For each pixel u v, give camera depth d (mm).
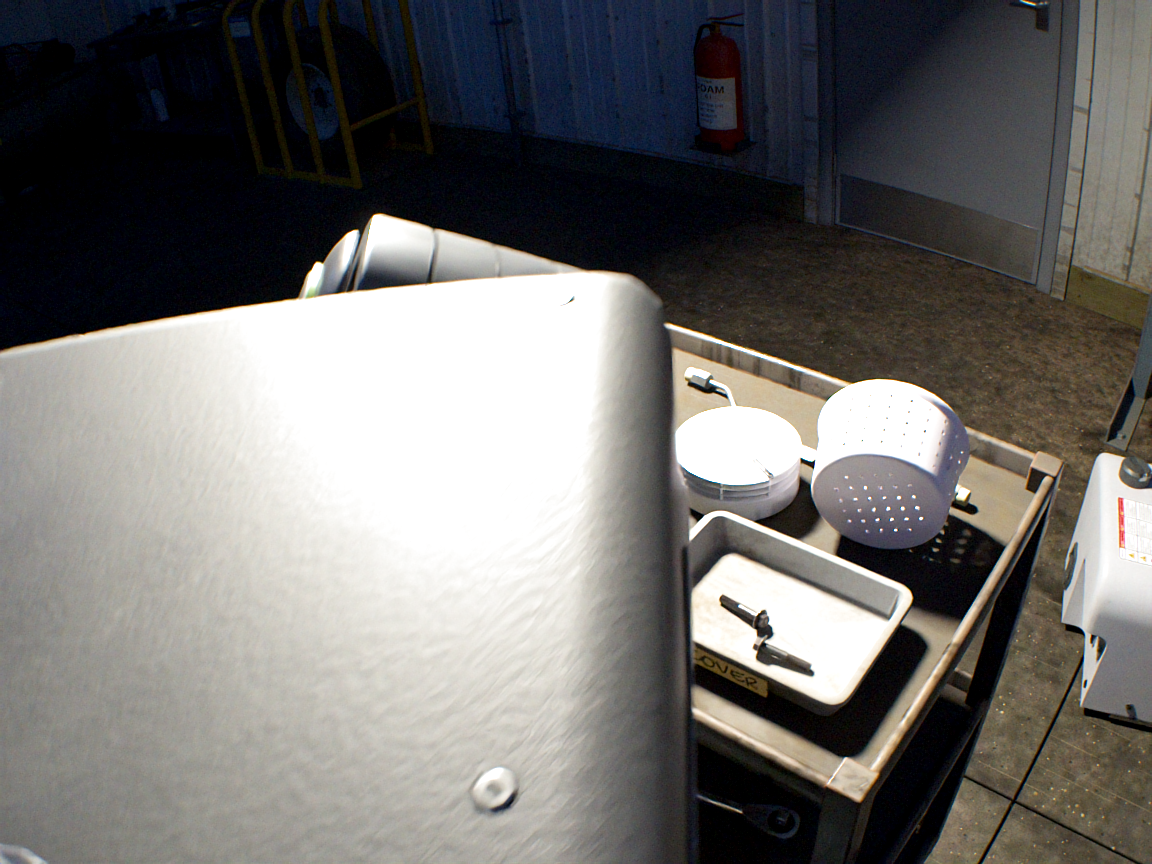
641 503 144
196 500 152
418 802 107
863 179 3104
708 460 917
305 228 3813
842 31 2758
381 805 107
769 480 894
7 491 163
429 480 148
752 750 715
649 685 120
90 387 187
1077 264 2736
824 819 705
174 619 132
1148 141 2276
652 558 137
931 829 1381
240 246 3785
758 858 1061
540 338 175
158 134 5657
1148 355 2314
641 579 133
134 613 134
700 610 851
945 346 2671
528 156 4028
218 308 3361
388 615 128
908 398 817
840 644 805
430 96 4177
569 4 3358
